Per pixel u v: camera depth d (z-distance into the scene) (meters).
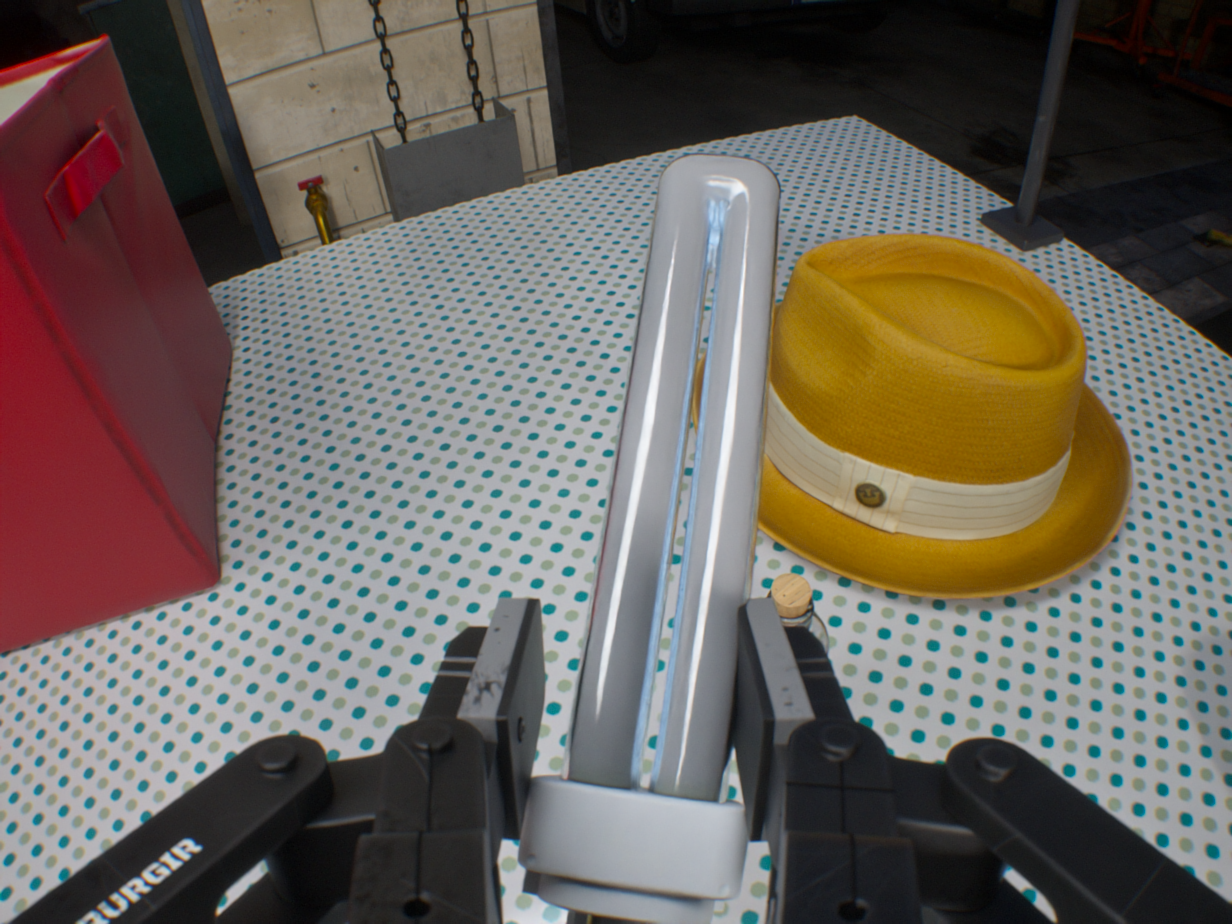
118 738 0.357
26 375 0.290
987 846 0.072
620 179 0.755
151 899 0.060
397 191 1.042
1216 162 2.534
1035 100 2.976
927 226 0.654
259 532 0.456
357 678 0.380
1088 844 0.065
